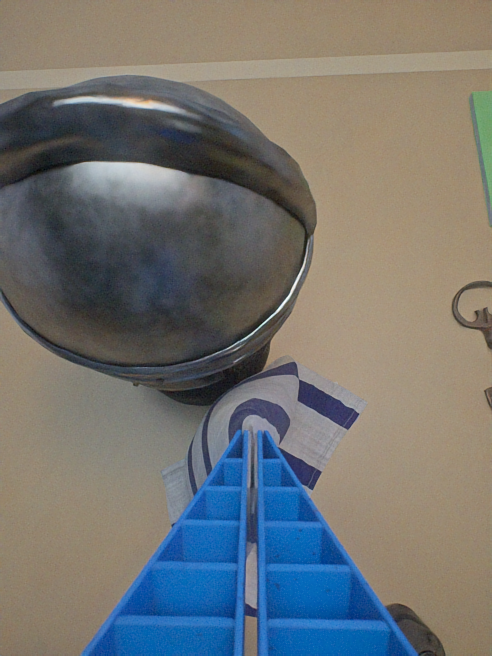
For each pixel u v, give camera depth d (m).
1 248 0.199
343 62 0.579
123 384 0.493
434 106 0.561
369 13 0.595
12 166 0.177
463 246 0.518
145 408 0.486
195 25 0.598
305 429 0.472
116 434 0.481
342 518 0.456
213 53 0.587
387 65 0.576
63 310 0.203
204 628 0.101
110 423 0.484
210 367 0.263
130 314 0.198
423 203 0.532
